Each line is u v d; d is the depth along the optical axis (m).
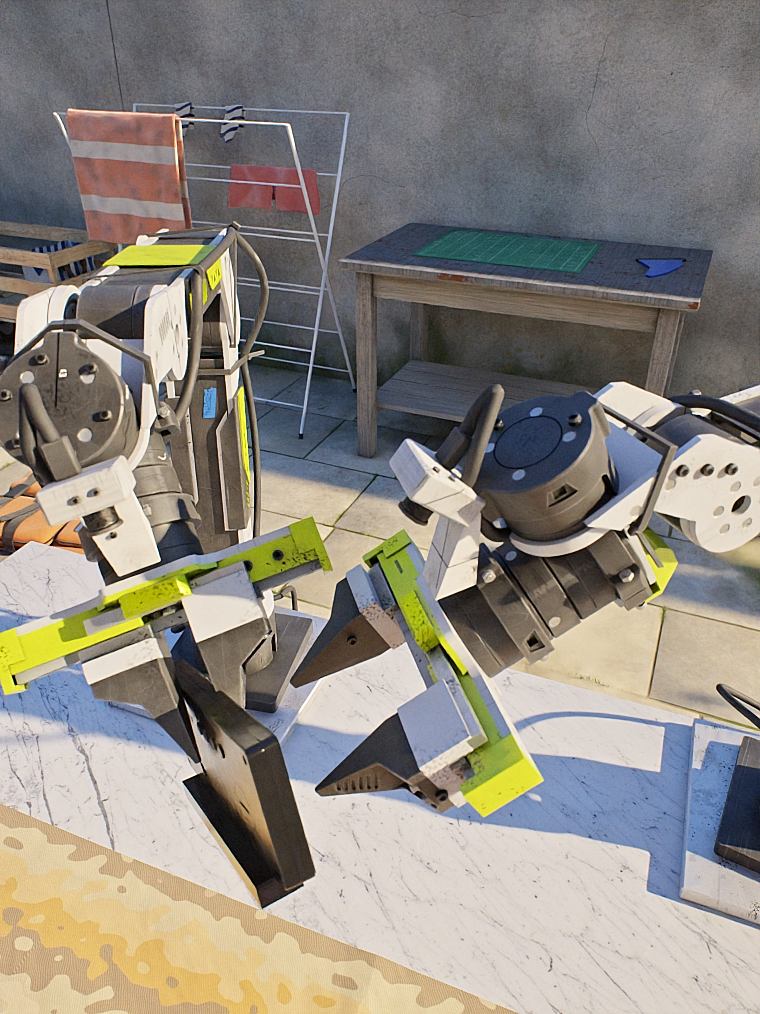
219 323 0.672
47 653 0.419
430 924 0.643
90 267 3.802
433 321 3.484
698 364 3.118
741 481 0.375
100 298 0.437
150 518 0.413
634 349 3.190
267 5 3.113
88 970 0.610
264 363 3.964
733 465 0.363
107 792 0.753
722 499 0.376
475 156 3.075
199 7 3.225
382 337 3.625
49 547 1.109
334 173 3.337
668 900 0.661
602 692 2.023
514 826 0.722
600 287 2.445
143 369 0.400
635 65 2.718
